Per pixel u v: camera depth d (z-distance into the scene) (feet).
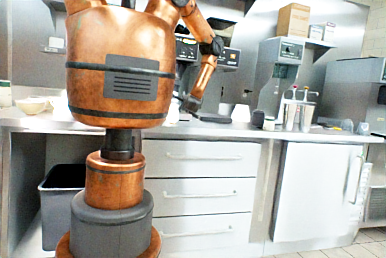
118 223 2.913
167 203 4.836
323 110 8.163
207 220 5.149
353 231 6.630
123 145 3.148
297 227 5.800
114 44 2.495
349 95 7.278
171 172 4.766
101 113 2.596
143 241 3.207
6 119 3.789
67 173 5.736
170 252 5.253
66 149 6.355
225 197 5.191
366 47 8.897
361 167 5.891
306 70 8.386
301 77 8.368
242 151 5.147
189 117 5.381
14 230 4.500
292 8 7.090
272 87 7.079
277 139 5.494
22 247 4.672
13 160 4.222
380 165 6.745
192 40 5.137
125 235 2.982
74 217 2.988
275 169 5.597
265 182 5.551
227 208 5.245
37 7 5.934
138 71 2.592
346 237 6.725
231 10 7.322
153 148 4.595
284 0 7.770
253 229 5.659
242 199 5.320
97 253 2.923
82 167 5.817
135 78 2.593
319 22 8.258
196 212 5.047
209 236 5.220
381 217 6.968
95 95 2.557
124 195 3.051
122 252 2.998
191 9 3.485
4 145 4.003
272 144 5.461
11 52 5.914
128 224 2.982
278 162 5.593
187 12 3.482
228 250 5.672
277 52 6.097
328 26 7.556
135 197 3.172
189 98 3.815
